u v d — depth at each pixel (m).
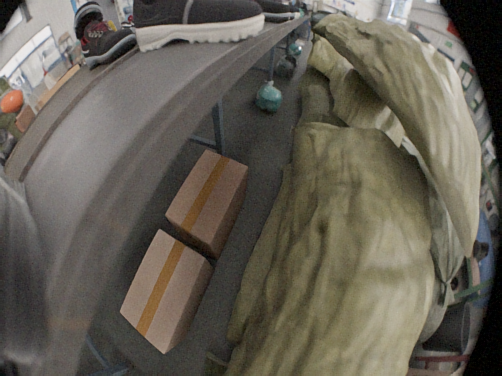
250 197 0.949
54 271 0.062
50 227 0.076
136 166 0.124
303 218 0.319
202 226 0.603
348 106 0.545
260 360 0.227
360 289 0.141
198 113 0.187
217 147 0.894
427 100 0.062
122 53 0.290
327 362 0.138
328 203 0.244
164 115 0.134
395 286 0.120
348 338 0.131
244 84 1.557
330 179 0.256
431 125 0.060
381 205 0.163
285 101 1.401
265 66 1.830
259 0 0.326
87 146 0.112
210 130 1.215
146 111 0.121
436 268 0.308
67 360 0.062
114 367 0.435
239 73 0.249
